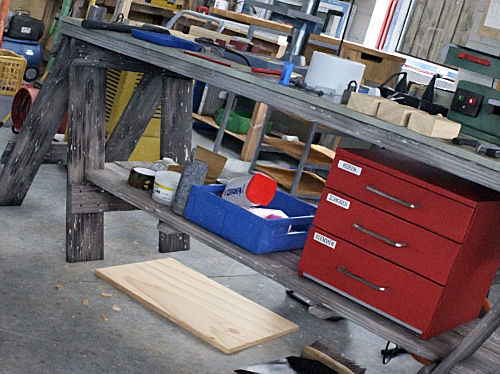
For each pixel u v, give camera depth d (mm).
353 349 2482
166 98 2903
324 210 2030
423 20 7927
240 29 5060
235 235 2225
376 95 2074
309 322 2620
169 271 2710
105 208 2669
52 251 2645
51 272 2466
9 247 2572
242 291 2750
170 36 2486
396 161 2033
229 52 2243
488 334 1757
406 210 1875
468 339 1677
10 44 5745
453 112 2074
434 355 1800
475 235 1832
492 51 4310
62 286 2364
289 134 5573
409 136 1737
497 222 1922
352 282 1979
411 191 1865
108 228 3040
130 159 3527
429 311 1838
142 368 2007
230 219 2236
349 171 1978
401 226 1885
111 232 3003
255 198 2288
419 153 1728
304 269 2075
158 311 2381
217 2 5561
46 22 6171
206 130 5763
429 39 7839
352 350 2472
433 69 4844
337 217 2005
